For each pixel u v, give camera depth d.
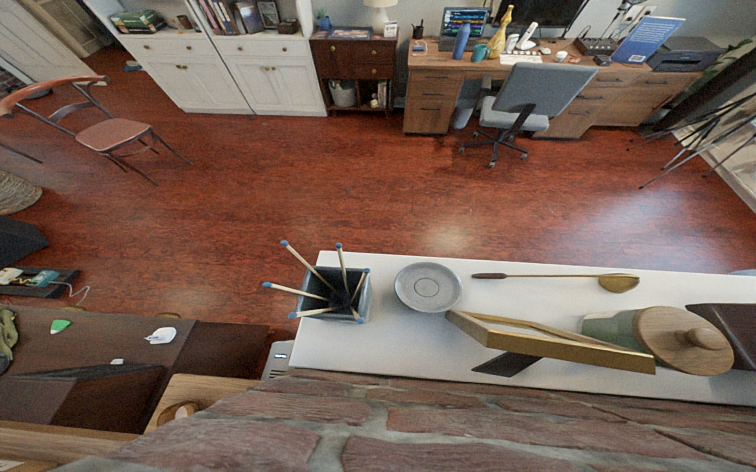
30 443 0.275
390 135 2.426
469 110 2.258
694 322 0.265
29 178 2.149
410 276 0.392
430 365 0.329
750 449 0.171
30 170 2.207
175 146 2.374
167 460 0.102
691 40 1.829
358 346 0.344
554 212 1.863
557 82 1.407
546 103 1.548
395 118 2.590
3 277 1.506
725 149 2.022
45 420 0.437
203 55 2.091
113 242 1.764
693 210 1.857
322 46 1.940
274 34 1.956
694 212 1.846
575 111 2.017
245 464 0.104
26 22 2.440
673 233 1.744
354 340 0.348
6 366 0.665
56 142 2.434
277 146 2.353
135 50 2.094
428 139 2.383
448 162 2.194
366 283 0.262
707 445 0.167
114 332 0.717
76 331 0.720
